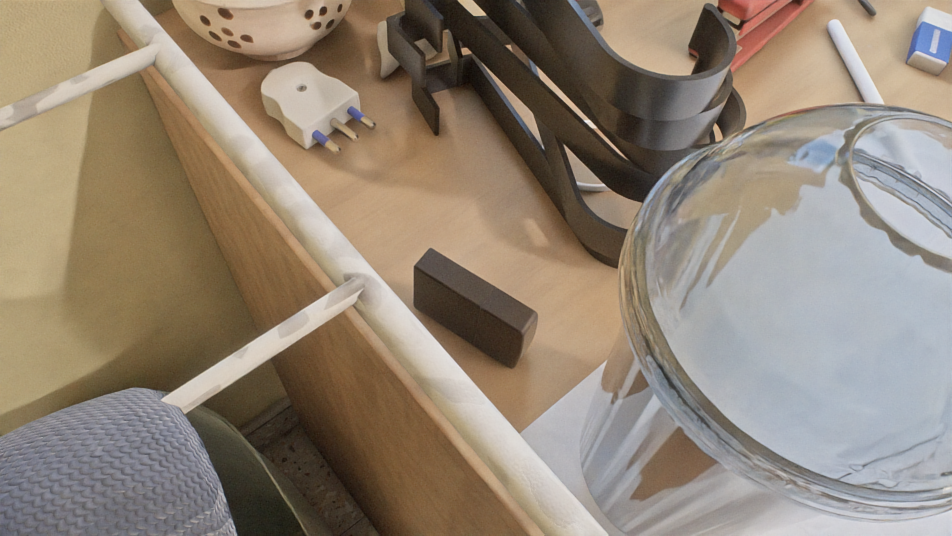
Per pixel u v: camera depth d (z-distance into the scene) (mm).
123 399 110
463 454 279
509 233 343
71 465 95
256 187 140
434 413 288
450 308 290
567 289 327
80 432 99
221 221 497
